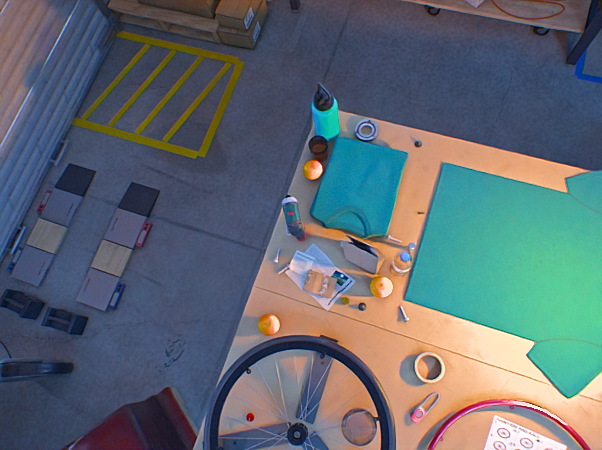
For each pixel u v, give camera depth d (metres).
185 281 2.559
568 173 1.593
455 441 1.407
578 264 1.501
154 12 2.959
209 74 2.920
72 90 2.889
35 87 2.625
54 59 2.691
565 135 2.522
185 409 2.333
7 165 2.594
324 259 1.614
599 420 1.375
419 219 1.613
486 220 1.578
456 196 1.614
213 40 2.970
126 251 2.624
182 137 2.817
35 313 2.577
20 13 2.416
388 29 2.849
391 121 2.674
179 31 3.024
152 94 2.931
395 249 1.594
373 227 1.591
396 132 1.715
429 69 2.737
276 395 1.508
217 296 2.512
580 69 2.616
